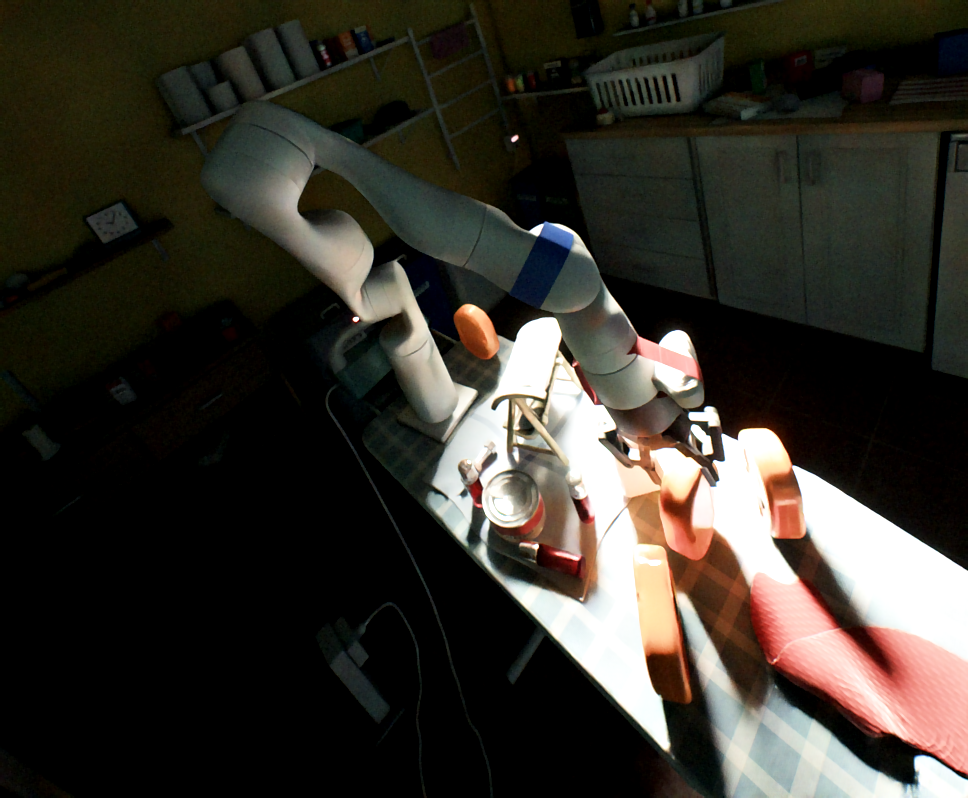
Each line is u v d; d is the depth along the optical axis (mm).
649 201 1956
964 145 1177
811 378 1619
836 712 431
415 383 843
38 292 1511
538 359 735
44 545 1400
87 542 1679
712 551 570
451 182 2778
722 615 516
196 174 1940
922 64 1433
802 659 450
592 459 725
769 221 1632
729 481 632
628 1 2196
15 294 1512
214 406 1659
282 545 1754
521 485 686
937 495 1224
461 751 1110
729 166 1638
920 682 427
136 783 1271
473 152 2860
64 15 1634
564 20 2491
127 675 1531
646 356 462
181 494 1688
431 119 2642
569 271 421
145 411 1522
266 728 1279
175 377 1628
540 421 725
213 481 1730
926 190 1277
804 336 1774
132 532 1630
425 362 834
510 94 2791
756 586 526
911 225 1340
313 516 1819
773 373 1684
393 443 889
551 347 748
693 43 1923
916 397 1450
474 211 442
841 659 446
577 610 565
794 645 463
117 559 1565
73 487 1429
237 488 1980
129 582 1717
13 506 1350
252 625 1534
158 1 1798
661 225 1972
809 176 1439
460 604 1381
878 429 1408
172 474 1805
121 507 1684
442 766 1099
